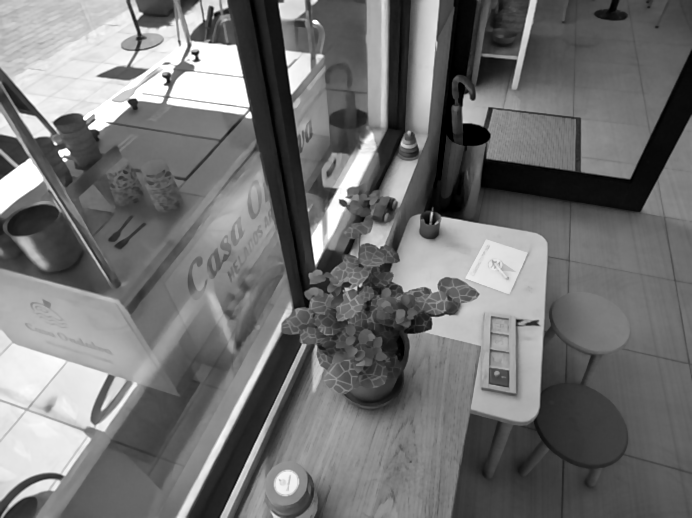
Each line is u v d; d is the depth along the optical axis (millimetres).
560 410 1445
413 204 2037
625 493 1551
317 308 658
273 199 1074
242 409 1084
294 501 671
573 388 1493
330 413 874
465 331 1415
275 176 1015
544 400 1470
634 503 1530
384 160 1864
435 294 701
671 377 1827
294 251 1169
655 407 1747
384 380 633
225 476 1059
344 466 807
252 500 776
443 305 687
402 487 780
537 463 1629
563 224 2439
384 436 840
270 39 801
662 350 1909
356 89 1406
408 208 1927
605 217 2461
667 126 2127
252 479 799
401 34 1737
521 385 1286
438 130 2336
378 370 641
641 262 2238
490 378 1290
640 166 2294
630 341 1945
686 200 2523
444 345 964
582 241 2350
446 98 2308
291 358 1262
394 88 1863
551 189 2537
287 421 867
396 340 774
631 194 2411
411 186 1885
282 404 874
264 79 853
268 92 876
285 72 877
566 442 1378
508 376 1301
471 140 2308
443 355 948
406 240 1692
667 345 1924
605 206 2506
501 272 1559
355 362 615
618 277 2180
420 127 2035
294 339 1303
